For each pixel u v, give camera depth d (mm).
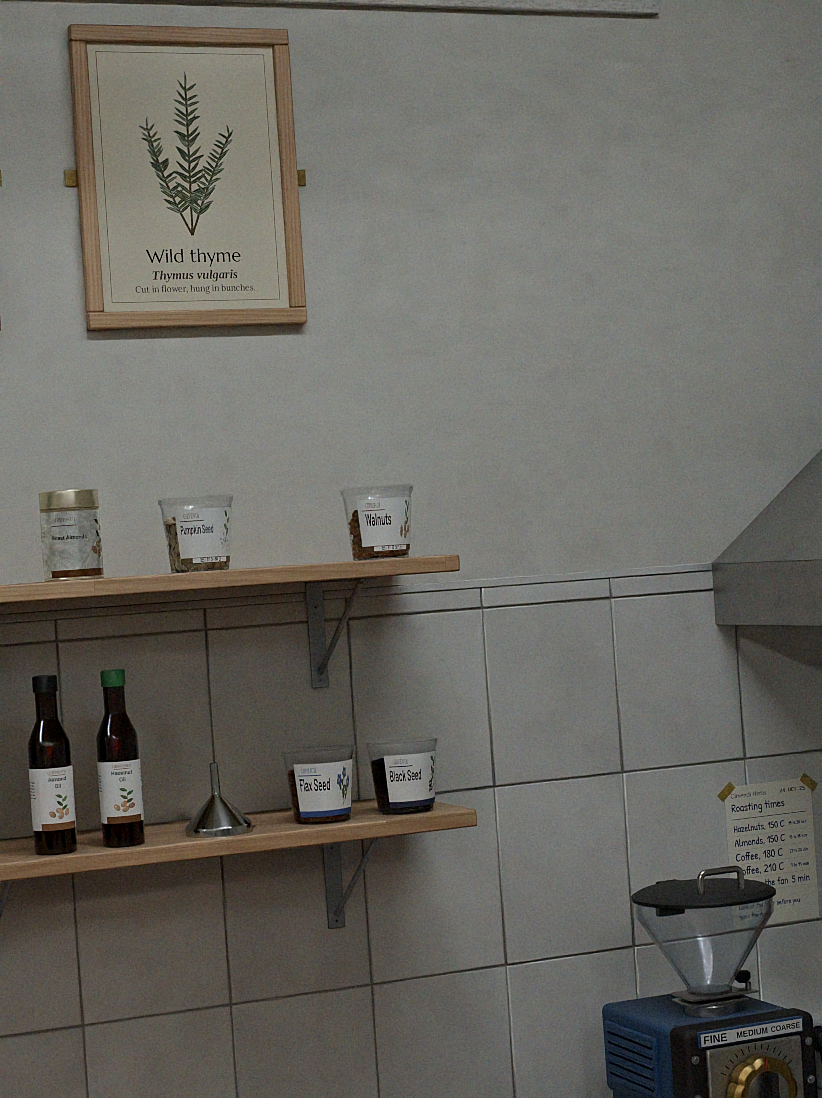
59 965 2887
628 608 3205
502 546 3134
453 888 3094
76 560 2679
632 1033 2944
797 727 3304
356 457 3056
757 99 3306
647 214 3232
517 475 3145
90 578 2687
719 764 3254
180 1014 2945
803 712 3308
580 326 3188
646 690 3213
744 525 3279
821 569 2976
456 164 3123
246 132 3000
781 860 3286
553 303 3173
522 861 3134
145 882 2932
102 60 2929
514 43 3160
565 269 3181
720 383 3270
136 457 2942
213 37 2976
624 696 3199
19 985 2867
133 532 2938
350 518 3051
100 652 2917
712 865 3246
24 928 2871
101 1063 2904
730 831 3256
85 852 2674
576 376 3183
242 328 3000
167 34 2953
